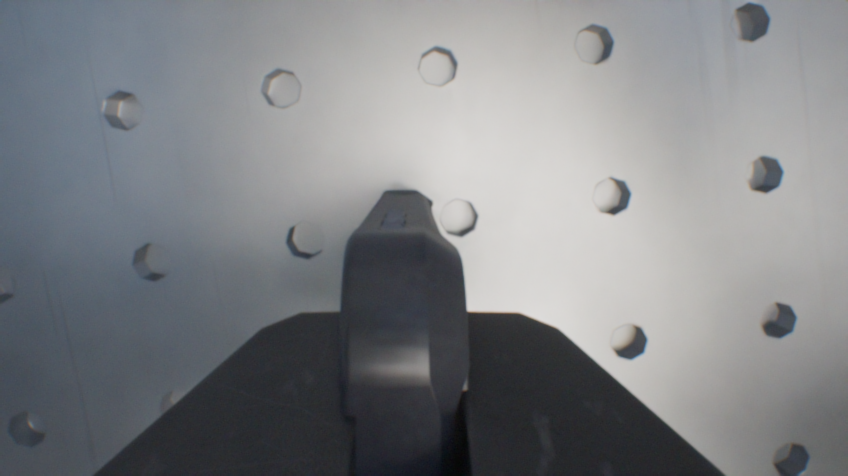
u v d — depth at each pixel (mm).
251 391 89
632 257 243
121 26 231
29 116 233
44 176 235
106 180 236
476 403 87
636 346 255
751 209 242
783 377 248
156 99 233
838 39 237
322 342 100
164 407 248
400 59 234
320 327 104
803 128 239
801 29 236
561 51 235
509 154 238
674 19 235
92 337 241
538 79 236
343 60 234
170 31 231
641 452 79
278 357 97
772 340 247
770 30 236
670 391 248
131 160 235
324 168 237
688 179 240
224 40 232
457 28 233
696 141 239
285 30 232
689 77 237
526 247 241
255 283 241
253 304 241
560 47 235
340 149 237
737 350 247
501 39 234
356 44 233
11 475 245
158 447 79
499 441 80
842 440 251
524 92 236
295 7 231
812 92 238
